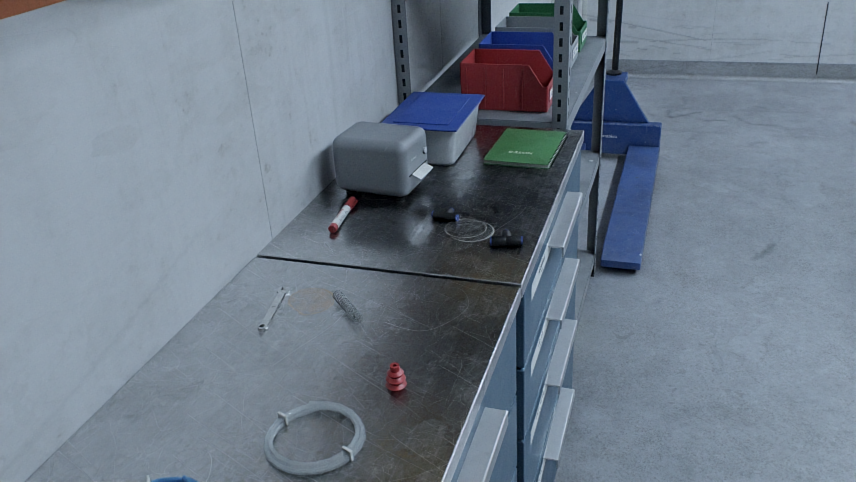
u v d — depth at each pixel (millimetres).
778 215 3547
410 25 2163
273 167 1507
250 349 1204
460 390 1089
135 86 1111
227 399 1101
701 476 2201
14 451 968
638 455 2283
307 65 1602
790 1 4993
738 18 5126
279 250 1482
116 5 1061
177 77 1200
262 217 1485
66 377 1038
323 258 1445
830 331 2762
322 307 1297
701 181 3911
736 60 5245
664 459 2264
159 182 1182
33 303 972
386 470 963
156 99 1157
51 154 977
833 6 4936
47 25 953
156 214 1182
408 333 1218
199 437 1035
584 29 2627
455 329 1220
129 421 1072
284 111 1528
